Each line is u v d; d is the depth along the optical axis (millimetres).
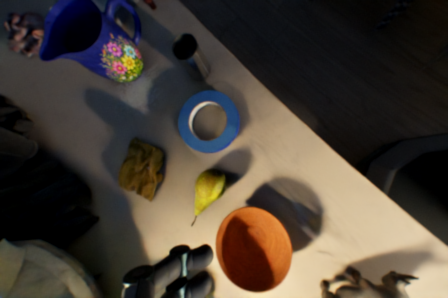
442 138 873
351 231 342
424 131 1073
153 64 454
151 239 407
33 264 348
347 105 1151
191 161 410
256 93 400
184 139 399
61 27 371
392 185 844
